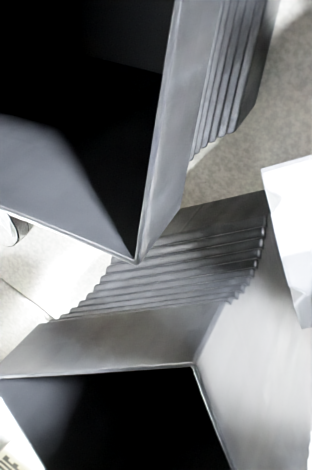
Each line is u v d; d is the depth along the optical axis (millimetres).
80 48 214
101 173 144
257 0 156
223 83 161
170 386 235
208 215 211
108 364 140
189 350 131
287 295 197
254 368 158
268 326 174
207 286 171
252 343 160
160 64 204
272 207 76
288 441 171
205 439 204
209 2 104
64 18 201
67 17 202
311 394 197
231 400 141
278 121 200
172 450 207
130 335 149
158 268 197
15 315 306
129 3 198
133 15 200
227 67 159
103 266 265
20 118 164
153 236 122
